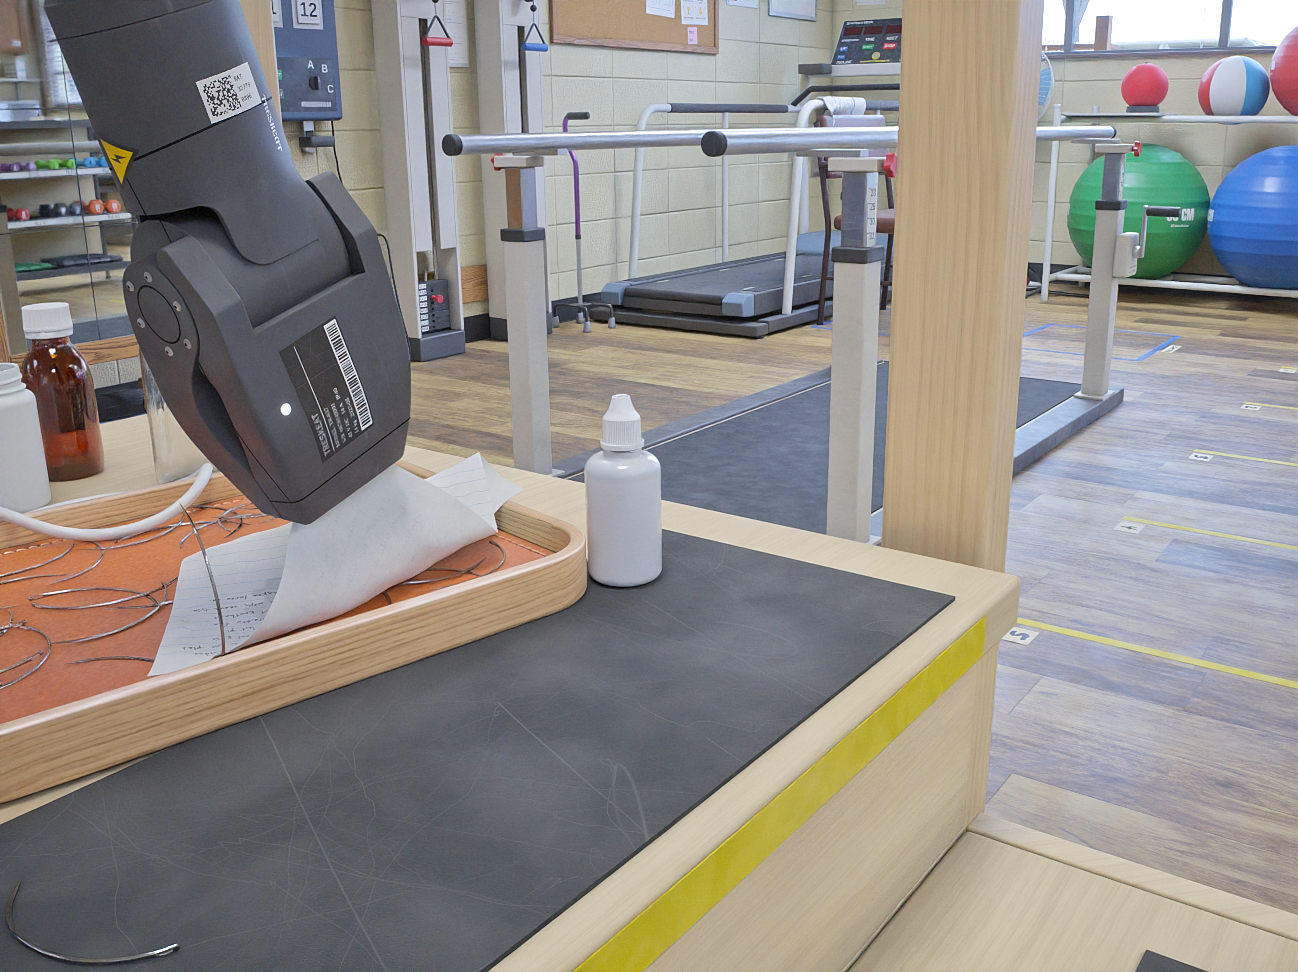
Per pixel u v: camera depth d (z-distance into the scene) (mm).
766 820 392
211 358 430
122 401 3533
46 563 567
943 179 574
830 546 619
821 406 3367
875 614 528
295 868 350
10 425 672
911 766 551
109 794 390
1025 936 544
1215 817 1423
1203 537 2387
